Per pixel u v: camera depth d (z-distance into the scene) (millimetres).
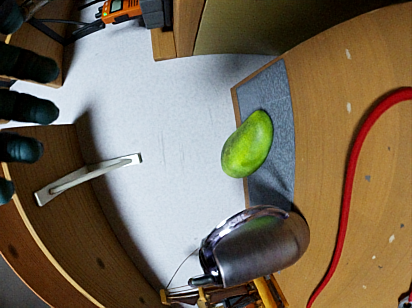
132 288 295
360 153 75
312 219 137
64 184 179
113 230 342
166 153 326
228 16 152
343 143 90
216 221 389
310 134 126
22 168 110
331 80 84
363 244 68
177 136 322
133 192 331
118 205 331
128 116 293
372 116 56
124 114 290
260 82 181
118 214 336
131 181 325
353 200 84
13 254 106
